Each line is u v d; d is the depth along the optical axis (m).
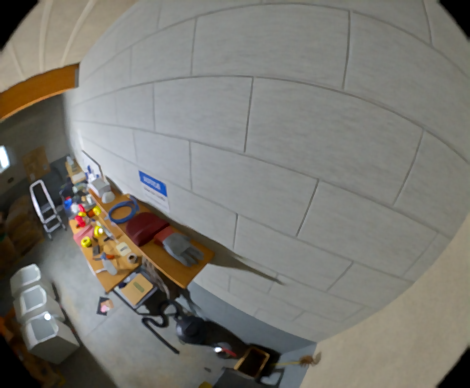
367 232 0.350
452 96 0.096
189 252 0.668
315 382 0.414
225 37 0.309
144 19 0.361
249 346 1.508
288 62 0.282
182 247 0.675
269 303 0.733
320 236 0.431
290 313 0.691
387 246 0.328
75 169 1.972
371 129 0.259
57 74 0.671
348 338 0.486
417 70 0.136
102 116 0.829
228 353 1.117
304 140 0.349
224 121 0.428
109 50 0.533
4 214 1.092
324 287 0.505
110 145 0.904
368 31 0.157
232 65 0.342
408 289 0.311
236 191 0.515
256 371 1.092
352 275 0.423
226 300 0.977
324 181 0.364
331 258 0.441
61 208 2.883
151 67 0.459
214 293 1.016
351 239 0.383
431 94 0.138
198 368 1.202
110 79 0.623
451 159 0.154
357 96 0.246
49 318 0.673
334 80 0.256
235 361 1.335
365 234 0.355
